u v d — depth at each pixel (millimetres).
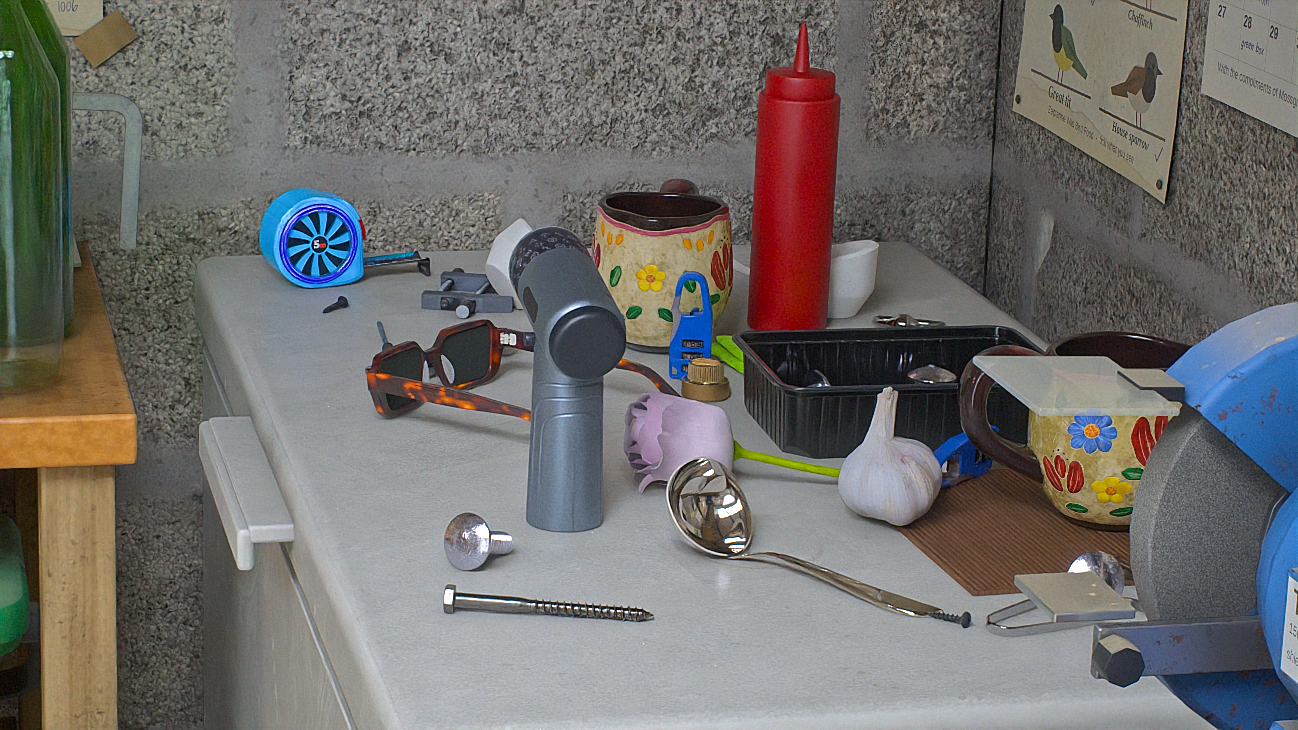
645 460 1780
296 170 2351
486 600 1585
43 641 1923
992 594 1642
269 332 2105
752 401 1940
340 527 1715
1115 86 2216
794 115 2094
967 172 2475
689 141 2417
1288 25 1941
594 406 1707
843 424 1863
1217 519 1178
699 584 1644
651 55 2393
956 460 1812
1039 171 2380
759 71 2416
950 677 1525
